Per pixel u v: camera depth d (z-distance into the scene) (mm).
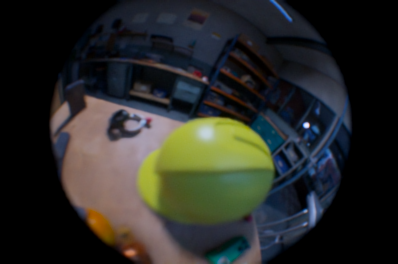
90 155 96
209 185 72
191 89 1539
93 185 62
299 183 1303
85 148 93
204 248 61
